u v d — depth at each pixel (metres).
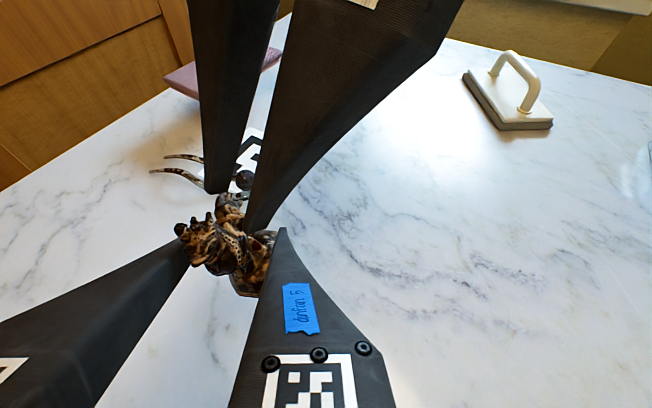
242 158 0.306
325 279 0.227
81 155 0.305
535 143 0.330
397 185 0.288
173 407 0.176
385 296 0.220
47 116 0.382
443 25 0.063
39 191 0.275
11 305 0.211
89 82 0.410
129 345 0.086
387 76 0.068
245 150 0.314
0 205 0.264
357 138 0.330
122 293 0.087
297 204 0.271
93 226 0.253
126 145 0.315
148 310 0.095
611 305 0.219
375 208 0.270
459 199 0.279
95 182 0.283
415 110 0.364
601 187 0.292
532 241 0.252
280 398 0.056
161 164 0.299
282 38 0.478
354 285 0.225
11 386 0.057
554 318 0.213
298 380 0.059
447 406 0.179
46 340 0.068
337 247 0.245
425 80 0.407
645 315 0.215
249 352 0.067
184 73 0.310
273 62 0.348
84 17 0.373
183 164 0.300
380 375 0.062
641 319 0.213
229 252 0.124
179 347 0.196
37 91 0.363
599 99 0.387
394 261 0.238
